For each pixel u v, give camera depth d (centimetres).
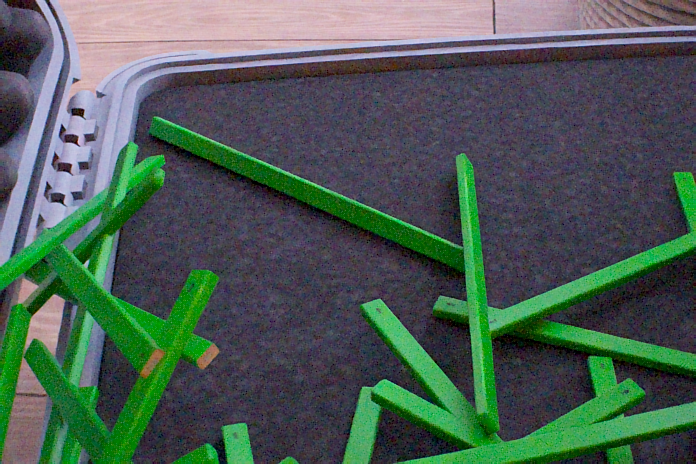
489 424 35.0
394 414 39.0
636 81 55.0
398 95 54.7
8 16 47.9
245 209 48.3
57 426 34.3
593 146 50.9
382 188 49.0
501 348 41.3
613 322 42.0
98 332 41.9
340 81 55.9
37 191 46.3
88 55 91.5
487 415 35.0
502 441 35.2
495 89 54.8
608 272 42.4
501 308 42.9
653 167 49.5
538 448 33.8
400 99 54.4
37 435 59.9
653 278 43.8
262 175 49.2
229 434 37.9
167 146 52.2
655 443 37.4
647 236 45.8
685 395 39.0
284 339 42.1
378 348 41.6
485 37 56.8
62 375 35.8
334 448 37.9
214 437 38.5
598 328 41.8
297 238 46.6
